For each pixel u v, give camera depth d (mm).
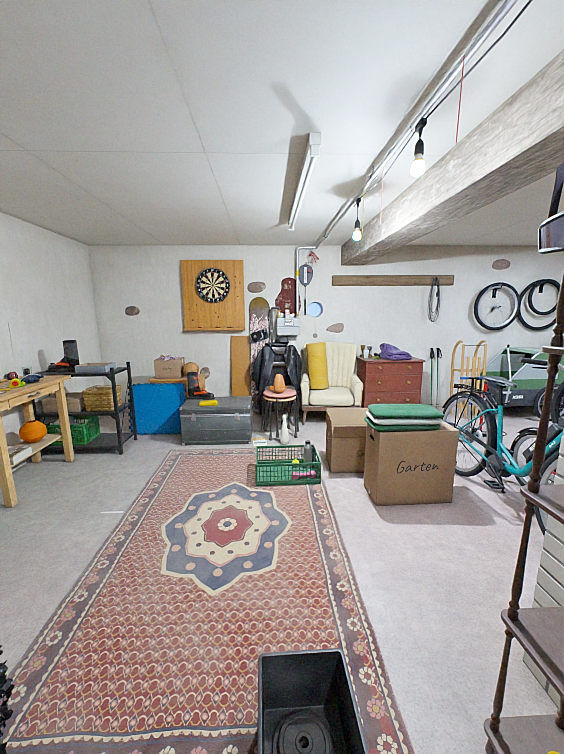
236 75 1237
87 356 4206
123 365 4581
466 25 1029
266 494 2530
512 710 1154
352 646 1373
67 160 1908
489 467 2411
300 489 2598
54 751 1050
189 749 1052
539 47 1117
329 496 2507
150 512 2311
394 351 4294
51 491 2609
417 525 2158
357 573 1765
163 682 1244
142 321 4471
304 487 2627
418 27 1035
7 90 1310
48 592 1659
